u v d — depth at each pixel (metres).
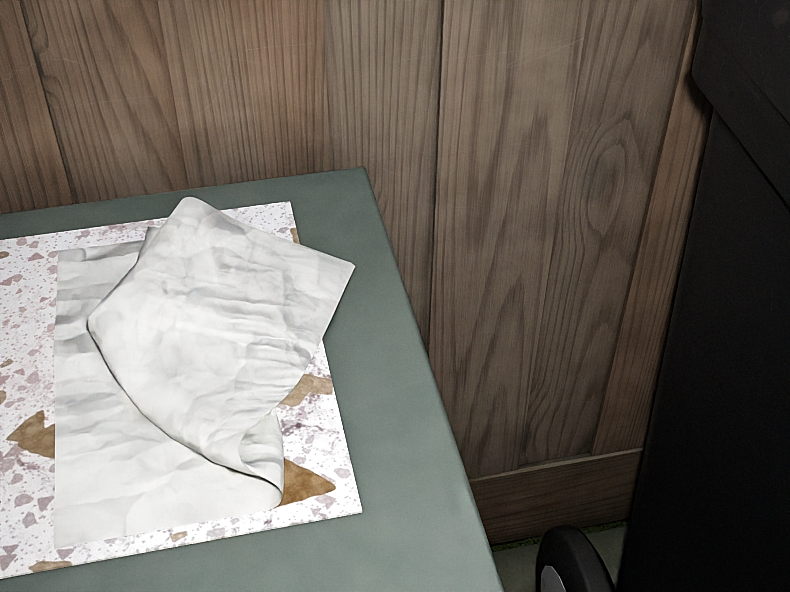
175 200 0.759
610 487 1.252
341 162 0.832
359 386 0.634
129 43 0.720
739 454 0.700
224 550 0.552
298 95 0.772
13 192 0.776
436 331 0.989
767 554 0.685
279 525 0.561
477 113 0.820
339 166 0.834
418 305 0.967
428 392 0.631
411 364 0.647
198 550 0.552
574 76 0.816
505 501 1.222
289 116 0.784
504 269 0.950
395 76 0.787
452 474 0.588
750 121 0.574
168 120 0.770
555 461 1.195
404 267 0.929
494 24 0.767
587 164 0.891
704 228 0.690
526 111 0.830
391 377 0.639
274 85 0.762
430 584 0.538
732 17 0.569
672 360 0.787
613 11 0.789
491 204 0.891
